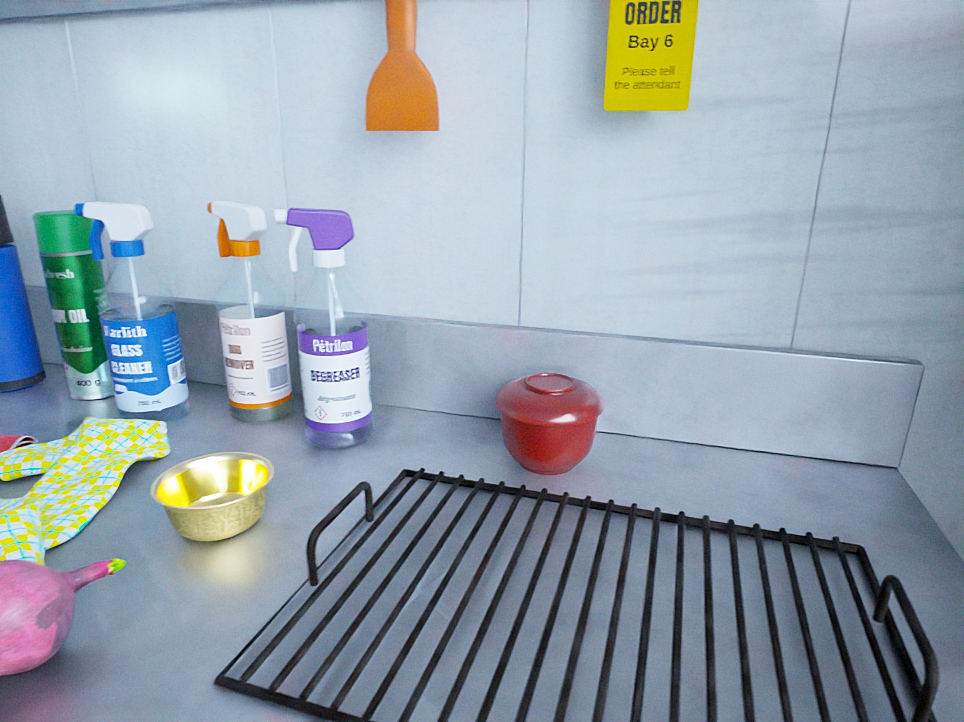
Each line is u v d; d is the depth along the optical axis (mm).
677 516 560
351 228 648
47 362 958
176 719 362
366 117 664
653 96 592
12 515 493
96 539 529
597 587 479
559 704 361
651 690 387
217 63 752
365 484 527
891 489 623
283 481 627
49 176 873
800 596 451
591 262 706
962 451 658
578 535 522
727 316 683
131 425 683
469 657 394
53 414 776
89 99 818
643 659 394
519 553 500
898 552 523
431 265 758
